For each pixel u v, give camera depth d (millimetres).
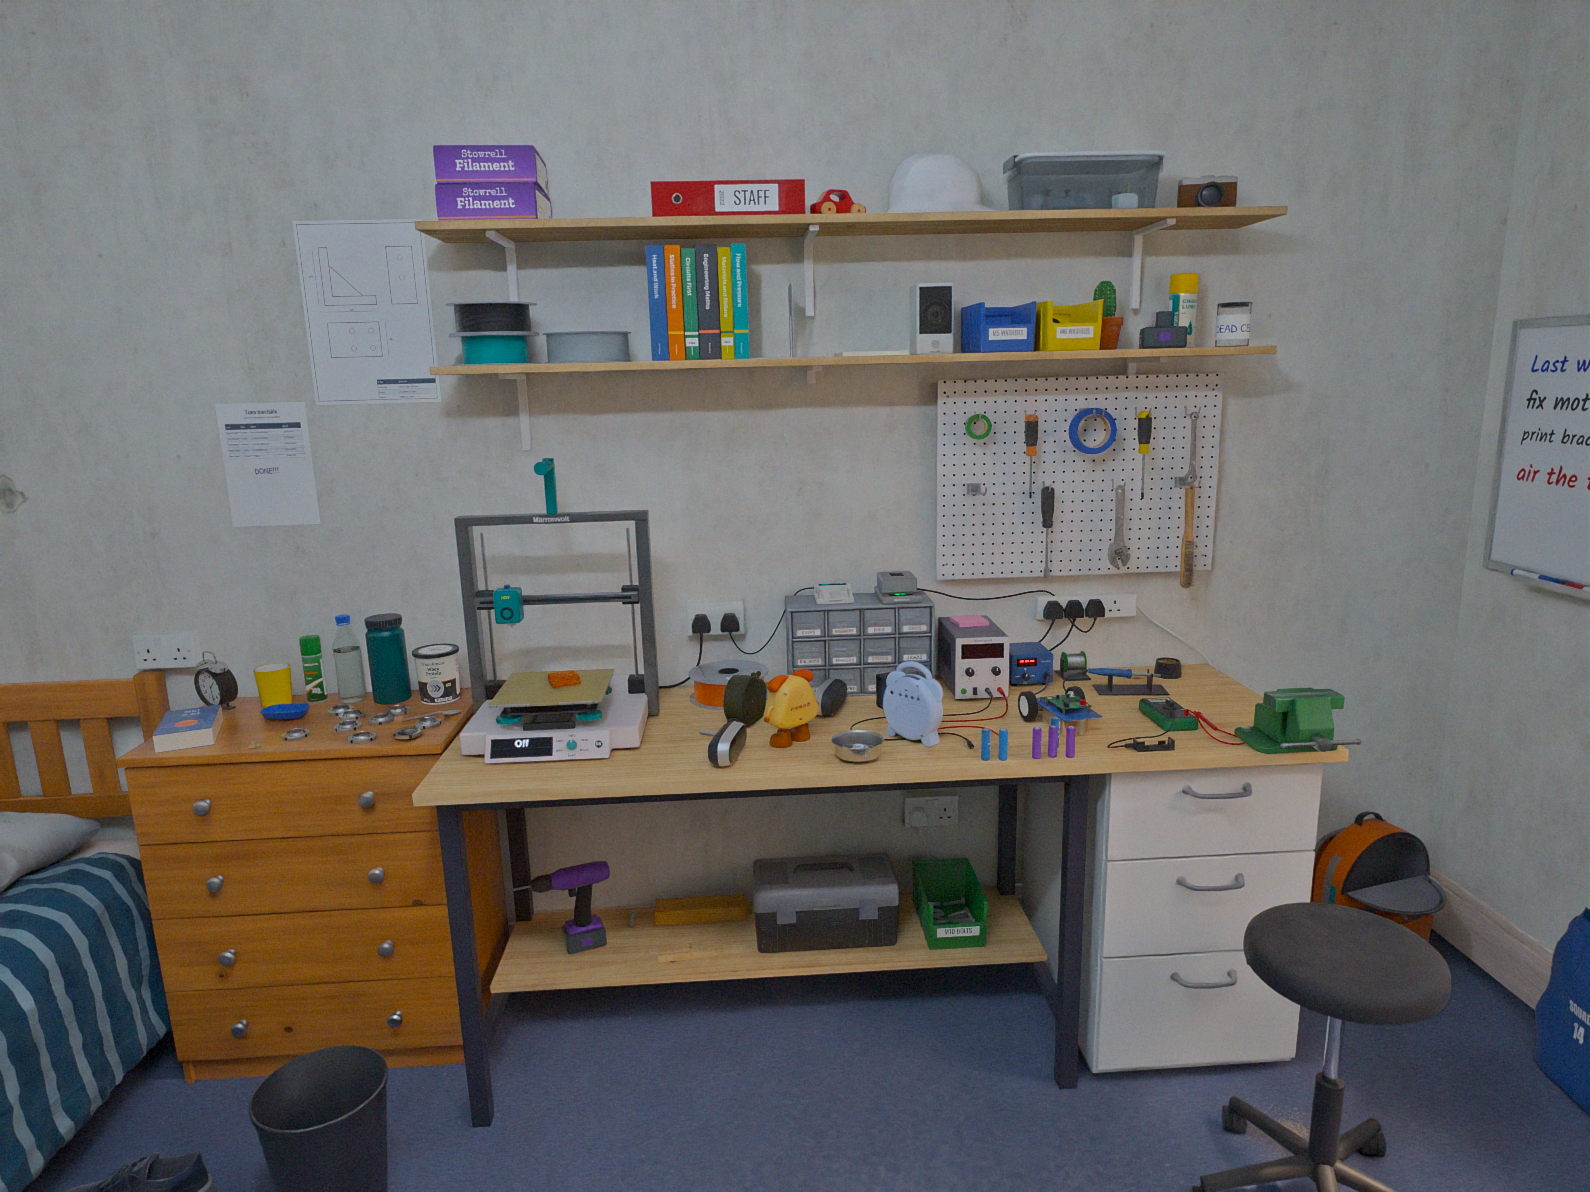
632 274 2421
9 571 2485
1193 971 2213
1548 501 2410
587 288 2422
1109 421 2461
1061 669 2616
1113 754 2092
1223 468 2614
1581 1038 2158
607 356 2255
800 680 2165
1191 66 2394
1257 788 2125
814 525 2582
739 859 2773
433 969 2320
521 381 2429
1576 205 2311
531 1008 2615
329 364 2422
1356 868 2637
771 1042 2458
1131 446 2544
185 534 2491
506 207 2149
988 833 2801
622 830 2733
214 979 2293
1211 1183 1911
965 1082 2304
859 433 2537
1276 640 2727
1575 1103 2191
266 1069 2382
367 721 2339
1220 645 2721
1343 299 2537
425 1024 2350
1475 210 2508
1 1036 1869
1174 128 2422
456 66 2299
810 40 2332
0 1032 1869
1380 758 2824
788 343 2478
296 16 2257
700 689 2463
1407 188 2486
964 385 2485
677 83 2335
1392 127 2452
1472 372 2598
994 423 2510
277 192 2334
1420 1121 2151
